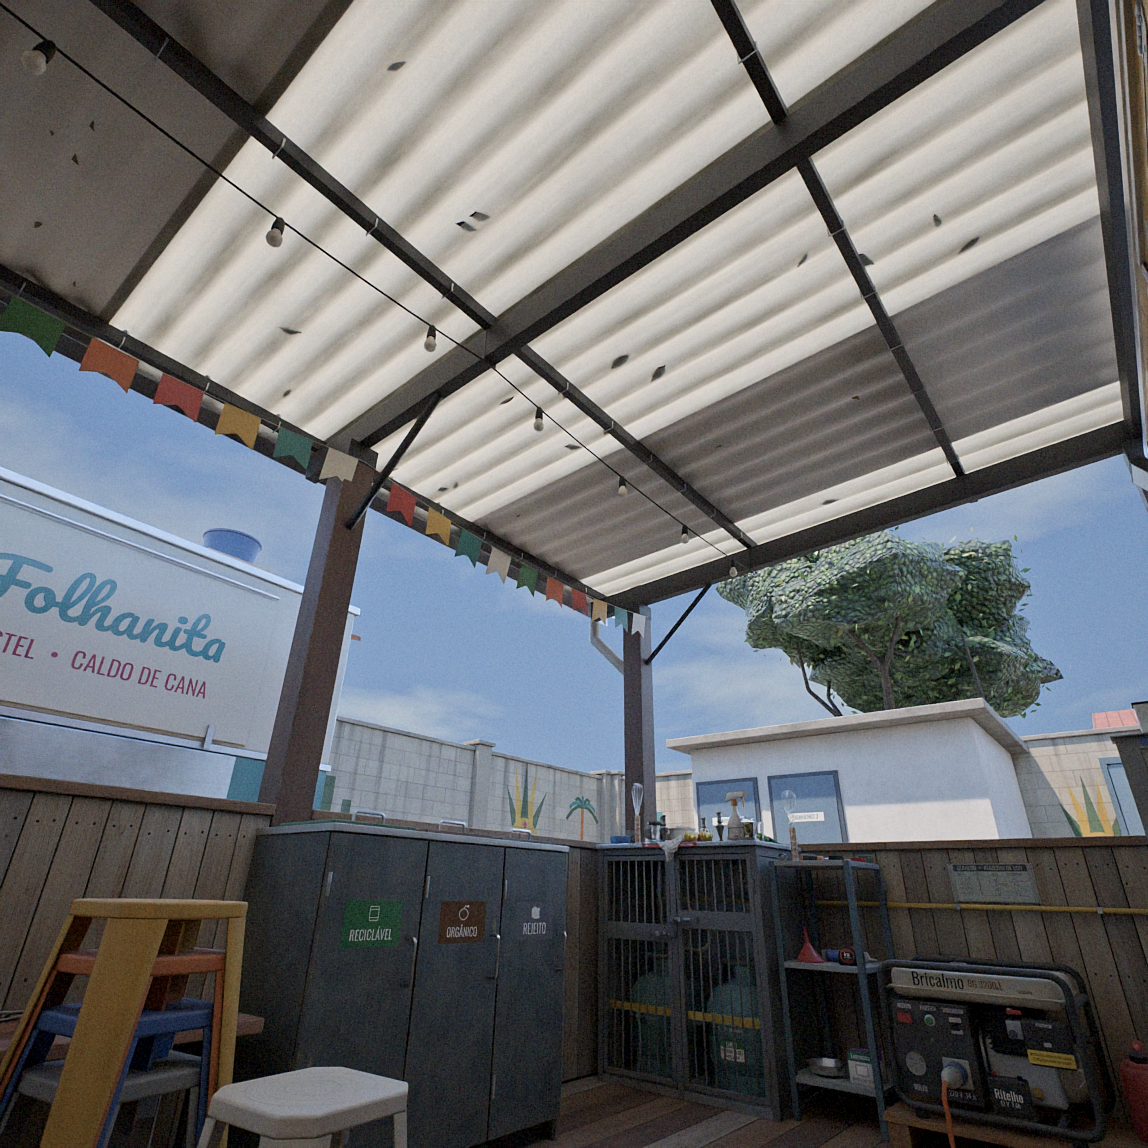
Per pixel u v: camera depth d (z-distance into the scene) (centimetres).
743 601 1362.0
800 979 293.1
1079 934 253.4
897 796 724.2
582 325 268.5
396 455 272.5
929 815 698.8
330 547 269.3
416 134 198.9
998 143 202.9
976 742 696.4
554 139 202.4
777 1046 263.3
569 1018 304.0
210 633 425.4
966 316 261.4
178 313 257.0
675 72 185.6
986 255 240.5
